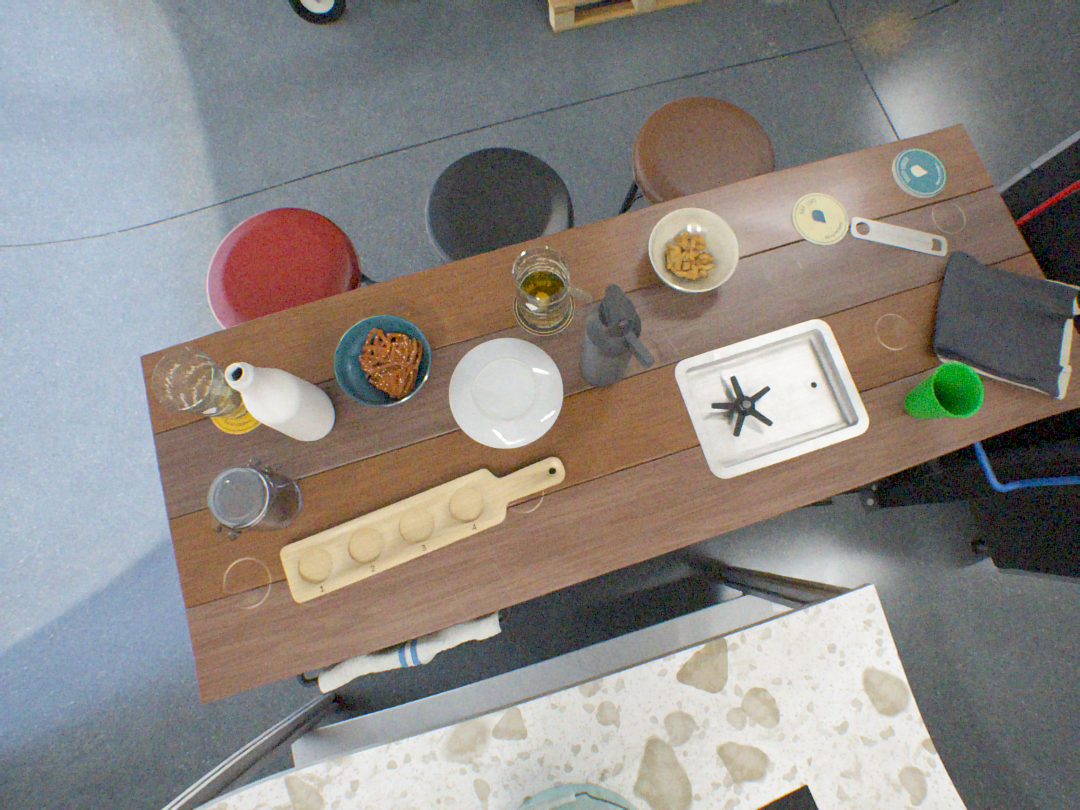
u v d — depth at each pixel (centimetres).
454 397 90.7
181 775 161.9
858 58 218.4
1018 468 122.2
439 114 208.3
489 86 211.3
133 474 178.9
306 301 123.8
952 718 169.1
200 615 83.7
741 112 136.9
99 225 196.5
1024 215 131.9
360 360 88.9
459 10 218.7
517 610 173.2
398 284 95.3
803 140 209.6
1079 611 176.7
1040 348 94.9
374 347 89.3
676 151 133.5
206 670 82.1
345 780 89.9
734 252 92.9
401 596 85.1
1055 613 176.3
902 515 181.6
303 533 86.6
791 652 95.6
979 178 102.3
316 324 93.5
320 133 205.8
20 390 183.8
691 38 218.2
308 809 88.9
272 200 199.8
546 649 171.1
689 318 95.2
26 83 205.9
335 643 83.4
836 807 90.6
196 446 89.0
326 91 209.7
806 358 96.9
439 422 90.6
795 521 180.6
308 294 124.2
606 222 98.5
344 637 83.7
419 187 201.9
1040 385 91.5
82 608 170.5
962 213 100.7
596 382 89.8
